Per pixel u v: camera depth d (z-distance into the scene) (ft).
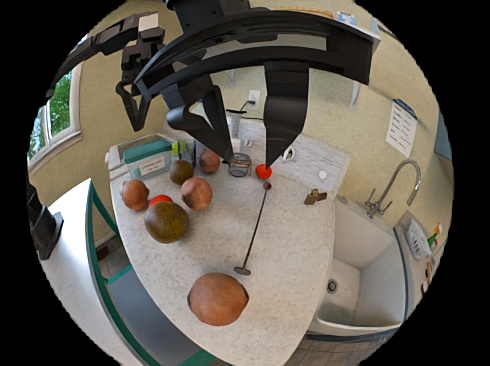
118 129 2.054
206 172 1.384
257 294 0.468
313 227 0.884
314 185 1.344
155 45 0.176
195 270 0.540
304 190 1.337
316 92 1.290
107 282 1.073
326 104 1.290
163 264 0.516
